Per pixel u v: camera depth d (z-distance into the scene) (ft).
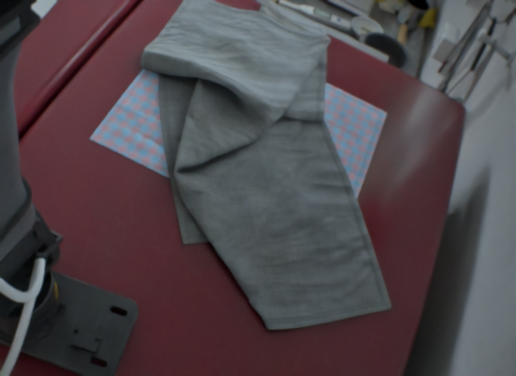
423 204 1.829
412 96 2.079
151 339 1.503
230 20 2.139
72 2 2.107
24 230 1.058
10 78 0.632
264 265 1.635
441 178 1.896
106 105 1.869
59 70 1.931
